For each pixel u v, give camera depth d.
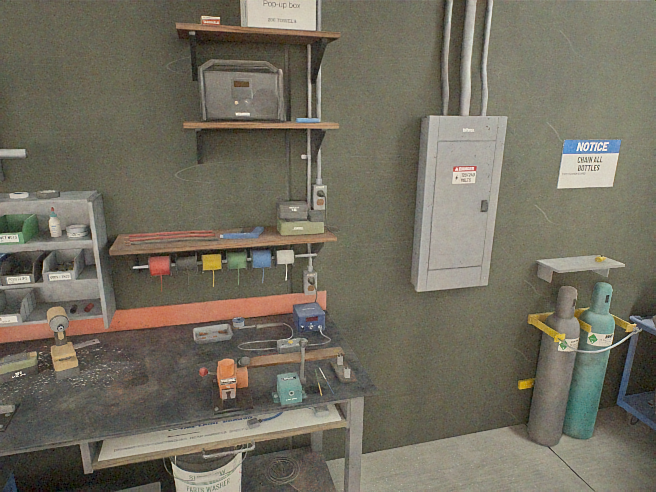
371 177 2.106
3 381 1.608
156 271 1.801
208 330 1.991
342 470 2.436
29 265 1.804
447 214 2.148
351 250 2.181
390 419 2.526
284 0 1.585
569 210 2.455
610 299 2.488
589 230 2.529
